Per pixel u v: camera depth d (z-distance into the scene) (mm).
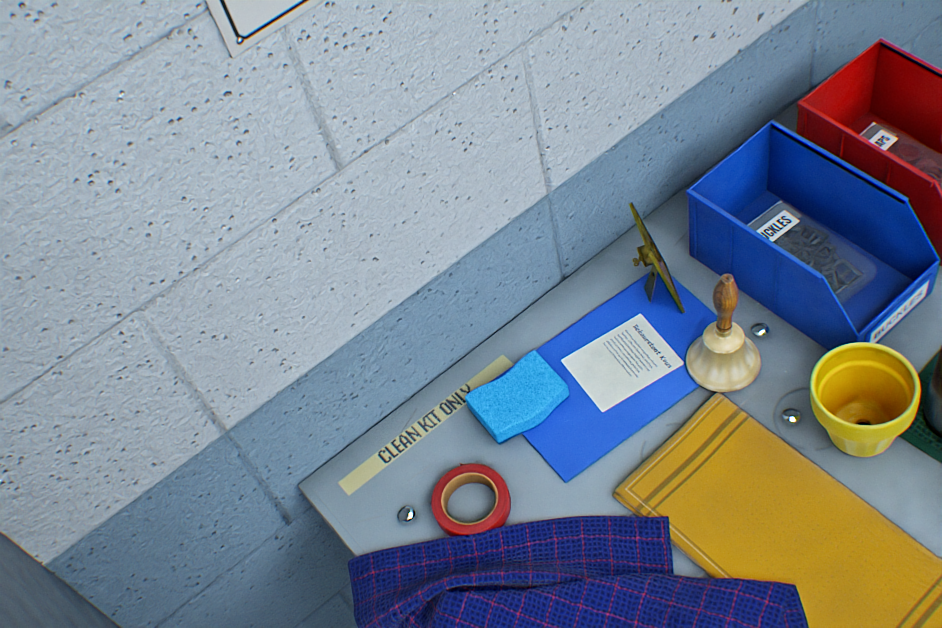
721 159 1452
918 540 1121
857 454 1173
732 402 1240
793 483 1168
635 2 1150
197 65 856
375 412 1297
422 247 1168
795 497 1158
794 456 1188
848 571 1106
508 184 1198
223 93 887
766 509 1156
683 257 1371
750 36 1329
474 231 1209
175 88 855
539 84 1130
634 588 1116
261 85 906
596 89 1197
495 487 1211
